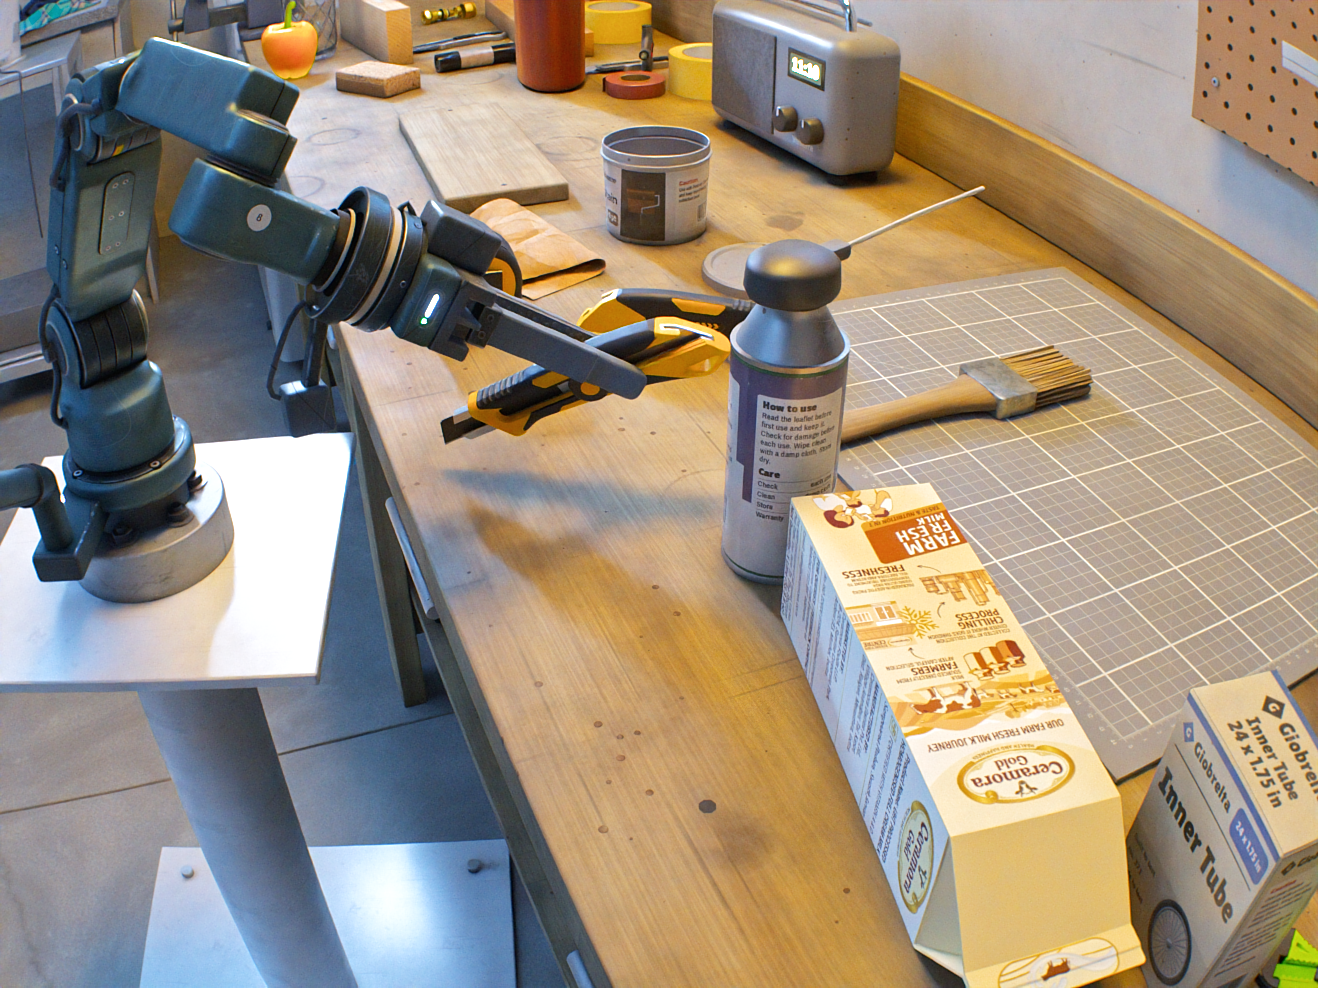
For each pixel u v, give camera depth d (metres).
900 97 1.175
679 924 0.434
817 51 1.049
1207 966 0.343
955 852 0.377
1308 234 0.721
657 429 0.735
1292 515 0.646
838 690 0.499
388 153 1.221
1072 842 0.382
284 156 0.506
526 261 0.924
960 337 0.835
